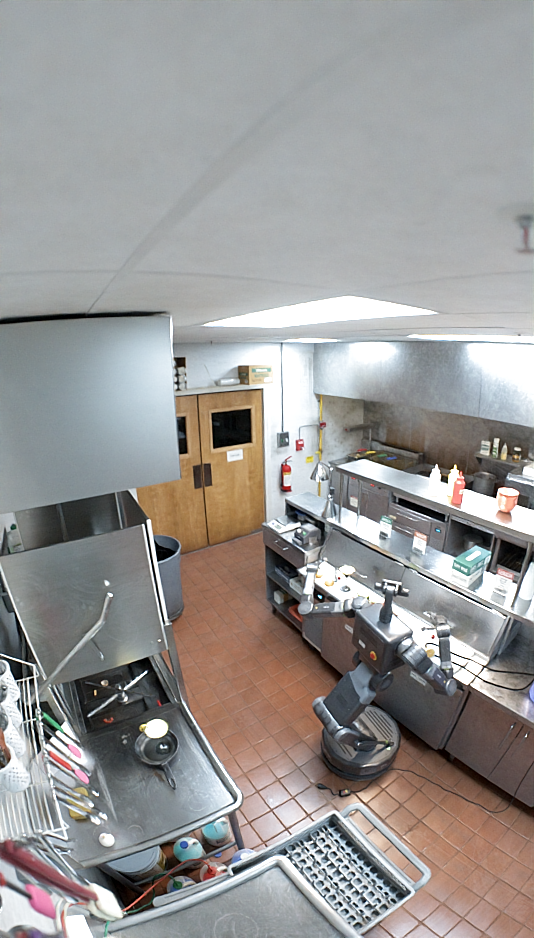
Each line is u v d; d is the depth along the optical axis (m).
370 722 2.011
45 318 1.113
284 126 0.210
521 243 0.415
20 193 0.258
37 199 0.280
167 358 1.295
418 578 2.189
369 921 0.592
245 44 0.125
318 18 0.104
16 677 1.407
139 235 0.441
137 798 1.054
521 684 1.490
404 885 0.681
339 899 0.696
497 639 1.674
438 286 0.796
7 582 1.045
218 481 4.777
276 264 0.654
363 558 2.570
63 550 1.148
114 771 1.165
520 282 0.646
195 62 0.137
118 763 1.209
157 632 1.426
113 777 1.135
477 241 0.441
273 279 0.794
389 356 4.060
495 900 0.773
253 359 4.664
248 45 0.126
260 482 5.163
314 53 0.132
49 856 0.641
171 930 0.516
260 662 2.894
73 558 1.174
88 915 0.525
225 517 4.953
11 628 1.660
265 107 0.188
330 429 5.679
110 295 0.856
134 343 1.214
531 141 0.181
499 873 0.933
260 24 0.110
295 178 0.301
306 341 4.594
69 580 1.177
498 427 4.094
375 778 1.775
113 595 1.285
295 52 0.132
